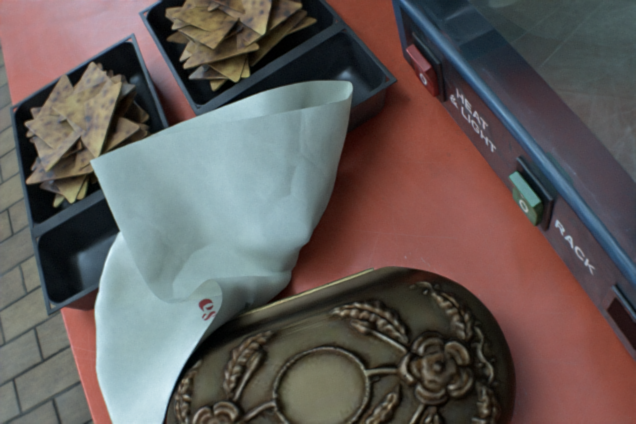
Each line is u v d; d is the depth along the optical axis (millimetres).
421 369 272
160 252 347
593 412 306
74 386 1390
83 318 410
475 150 392
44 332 1477
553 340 328
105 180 332
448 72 344
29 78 538
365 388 275
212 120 354
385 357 280
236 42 429
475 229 369
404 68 434
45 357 1444
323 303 318
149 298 379
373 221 388
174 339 377
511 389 274
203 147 328
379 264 374
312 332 296
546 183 292
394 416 268
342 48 428
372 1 470
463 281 356
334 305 303
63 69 530
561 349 325
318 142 338
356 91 433
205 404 295
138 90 489
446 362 271
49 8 579
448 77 349
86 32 545
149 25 470
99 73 442
